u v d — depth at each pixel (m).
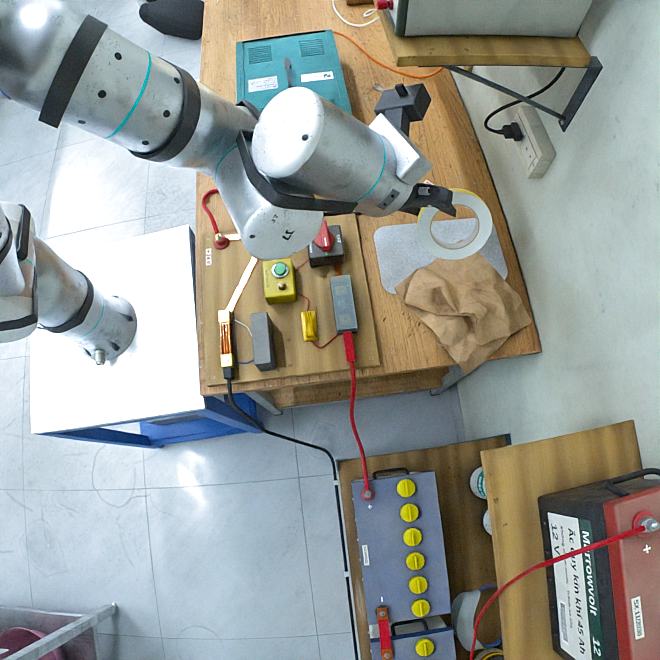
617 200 0.525
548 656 0.455
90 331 0.796
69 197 1.956
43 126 2.136
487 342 0.814
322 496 1.498
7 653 1.132
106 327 0.832
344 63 1.076
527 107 0.691
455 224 0.908
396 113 0.539
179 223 1.858
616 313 0.568
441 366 0.828
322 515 1.478
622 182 0.506
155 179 1.942
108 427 1.612
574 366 0.707
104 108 0.354
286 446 1.557
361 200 0.490
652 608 0.305
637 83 0.430
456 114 1.003
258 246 0.484
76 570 1.447
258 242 0.478
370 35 1.110
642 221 0.481
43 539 1.487
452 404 1.552
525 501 0.522
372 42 1.099
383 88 1.040
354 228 0.904
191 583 1.425
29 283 0.560
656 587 0.310
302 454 1.546
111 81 0.339
